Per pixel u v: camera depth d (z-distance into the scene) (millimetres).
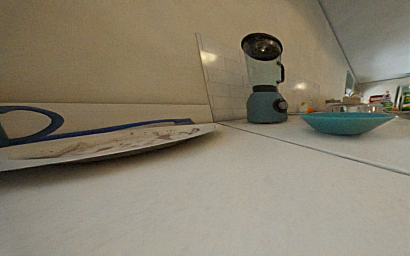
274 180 72
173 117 331
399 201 54
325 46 1265
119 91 266
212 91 418
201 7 366
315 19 997
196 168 89
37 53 197
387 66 2689
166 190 65
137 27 275
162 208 53
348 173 77
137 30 275
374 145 131
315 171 81
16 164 75
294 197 58
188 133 207
